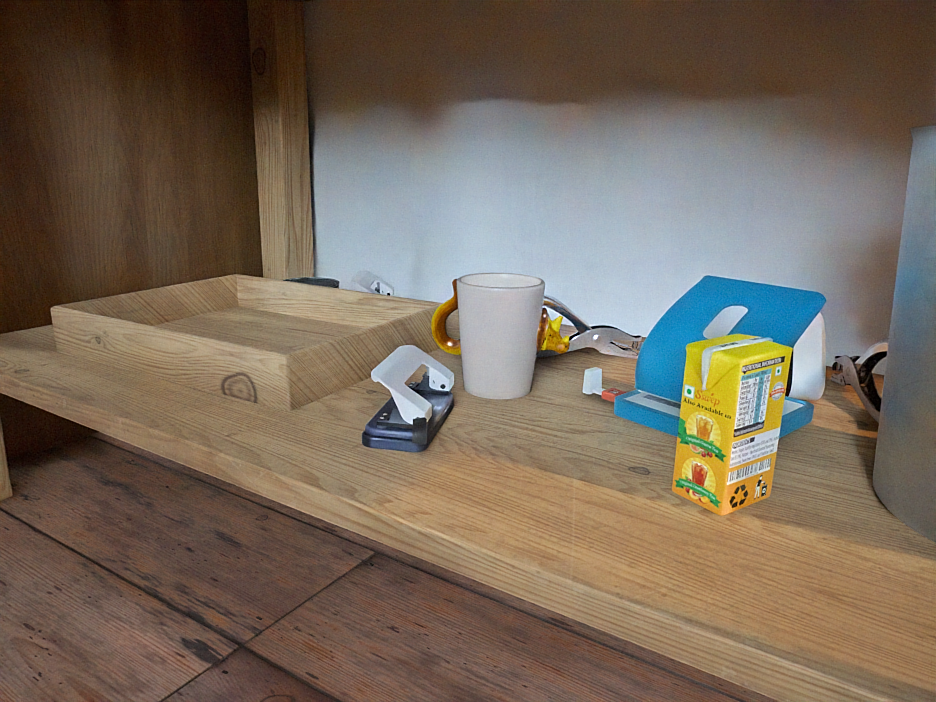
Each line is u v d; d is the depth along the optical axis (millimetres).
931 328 406
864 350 777
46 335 837
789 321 557
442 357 777
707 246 845
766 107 779
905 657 324
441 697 540
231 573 692
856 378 651
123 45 963
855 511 456
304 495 481
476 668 571
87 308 788
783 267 804
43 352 769
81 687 545
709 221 838
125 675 557
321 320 905
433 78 1004
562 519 439
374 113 1073
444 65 990
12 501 824
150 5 985
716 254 841
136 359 701
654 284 890
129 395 642
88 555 719
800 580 381
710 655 339
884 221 741
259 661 575
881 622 348
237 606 643
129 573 689
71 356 756
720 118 807
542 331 646
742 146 801
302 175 1129
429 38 994
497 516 441
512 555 399
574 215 930
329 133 1131
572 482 488
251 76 1143
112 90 960
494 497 465
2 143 859
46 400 656
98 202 968
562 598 380
